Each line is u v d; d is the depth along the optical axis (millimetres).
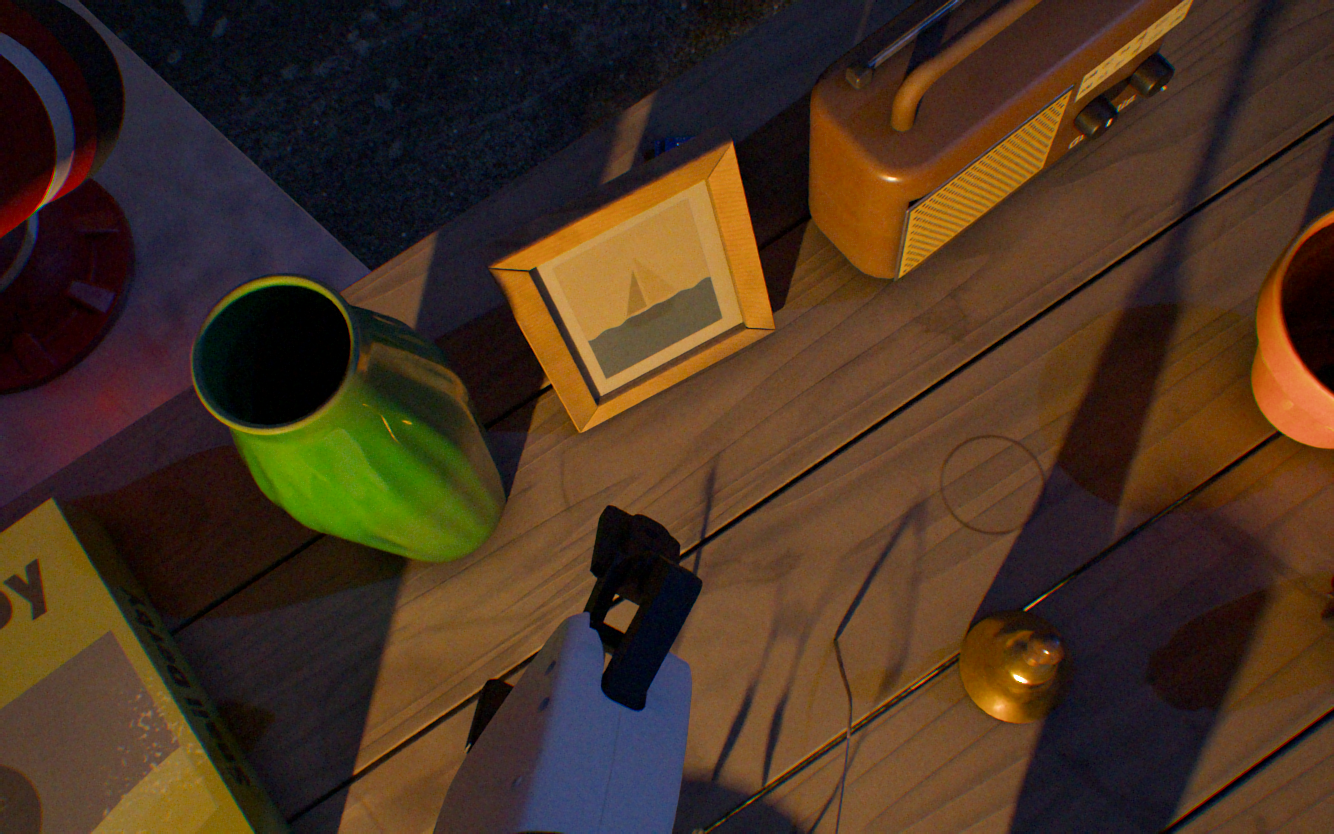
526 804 354
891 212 776
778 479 849
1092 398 843
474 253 919
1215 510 815
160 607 865
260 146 1827
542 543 852
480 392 888
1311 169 875
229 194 1089
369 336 616
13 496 1028
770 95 933
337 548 865
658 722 394
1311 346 827
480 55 1835
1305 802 759
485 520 813
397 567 857
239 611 859
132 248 1080
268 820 783
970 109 743
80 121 677
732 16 1812
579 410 844
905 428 850
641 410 873
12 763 781
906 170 737
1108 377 846
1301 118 887
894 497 837
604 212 701
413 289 916
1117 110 880
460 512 748
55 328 1054
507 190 932
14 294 1001
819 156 792
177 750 773
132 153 1111
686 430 865
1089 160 893
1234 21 913
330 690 838
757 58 943
